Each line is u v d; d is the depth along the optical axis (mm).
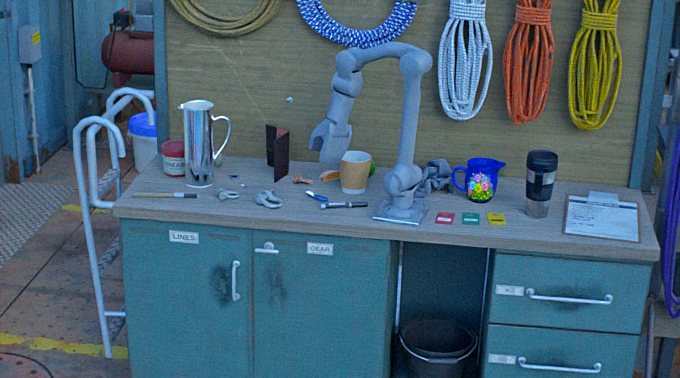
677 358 3900
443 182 3218
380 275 3066
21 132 5346
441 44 3168
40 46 5263
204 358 3265
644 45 3146
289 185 3257
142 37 5811
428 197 3198
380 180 3317
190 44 3352
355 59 2978
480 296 3556
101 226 4886
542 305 3031
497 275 3014
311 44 3297
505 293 3030
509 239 2941
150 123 3371
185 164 3208
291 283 3117
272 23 3288
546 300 3023
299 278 3107
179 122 3462
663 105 5312
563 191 3274
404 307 3613
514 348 3099
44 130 5639
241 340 3219
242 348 3230
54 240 4727
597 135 3278
